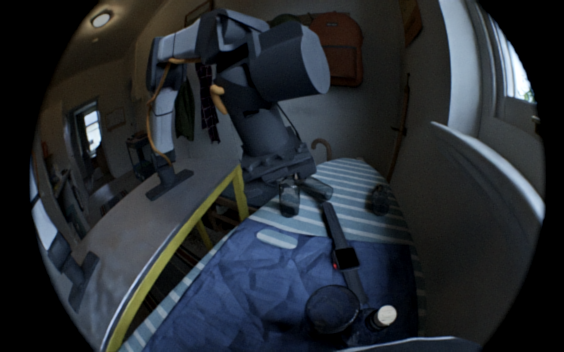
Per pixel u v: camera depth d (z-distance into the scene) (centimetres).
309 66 10.8
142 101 181.1
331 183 44.5
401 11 36.2
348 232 29.1
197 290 18.0
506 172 5.5
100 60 101.9
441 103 26.3
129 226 30.1
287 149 18.9
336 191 41.1
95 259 16.1
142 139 187.7
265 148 19.0
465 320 5.3
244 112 16.9
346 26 52.4
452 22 10.0
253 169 19.1
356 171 50.6
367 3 50.7
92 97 133.2
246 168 18.7
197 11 85.4
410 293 15.8
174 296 16.4
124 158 263.4
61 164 65.9
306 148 18.8
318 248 25.9
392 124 82.5
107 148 213.2
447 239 19.5
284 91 13.0
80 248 16.0
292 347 12.2
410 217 43.1
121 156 254.2
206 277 20.3
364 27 61.3
